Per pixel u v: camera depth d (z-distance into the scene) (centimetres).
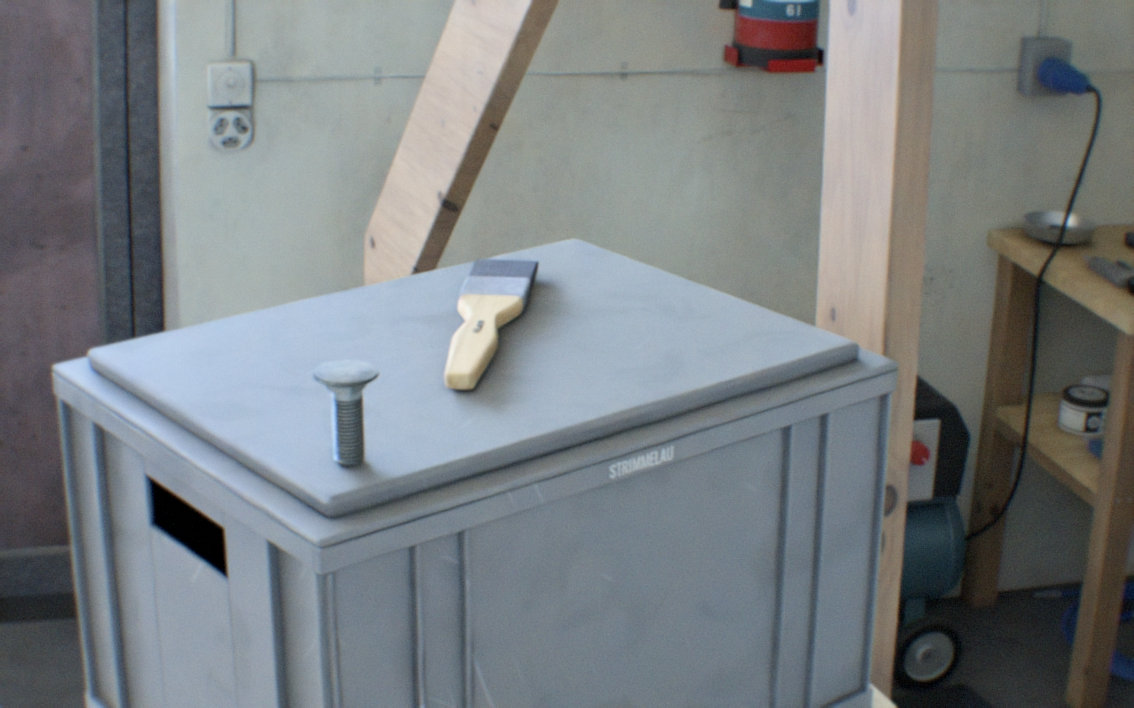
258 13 340.7
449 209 200.6
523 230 368.0
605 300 124.9
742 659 117.8
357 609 98.1
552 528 105.0
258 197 351.7
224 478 101.4
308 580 97.6
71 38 368.3
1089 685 373.9
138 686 118.1
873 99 123.5
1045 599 422.9
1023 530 422.8
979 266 397.9
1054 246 370.8
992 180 392.2
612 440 106.6
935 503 382.6
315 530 95.7
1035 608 418.7
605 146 367.0
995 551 414.6
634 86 364.7
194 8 337.2
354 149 353.8
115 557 116.4
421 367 113.5
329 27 345.1
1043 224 394.0
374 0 345.8
